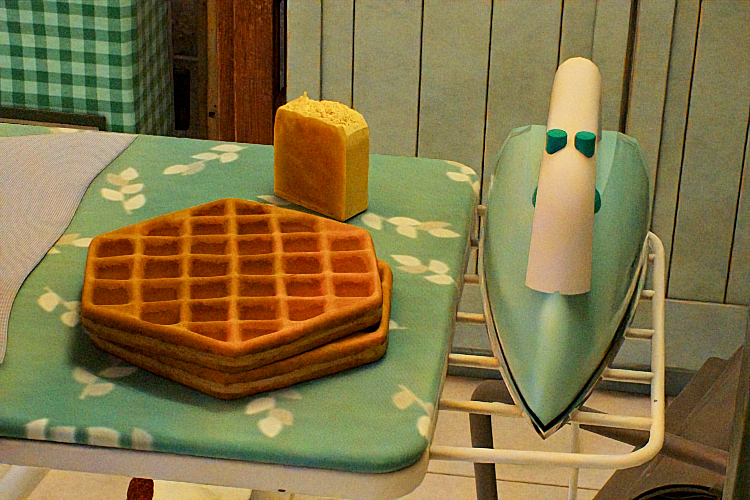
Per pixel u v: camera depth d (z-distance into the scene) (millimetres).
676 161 2498
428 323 1122
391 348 1095
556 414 1047
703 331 2608
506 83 2478
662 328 1158
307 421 1024
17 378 1055
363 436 1012
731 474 1186
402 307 1138
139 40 2632
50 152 1319
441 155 2542
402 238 1219
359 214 1248
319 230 1154
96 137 1343
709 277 2573
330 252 1124
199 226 1162
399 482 1006
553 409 1041
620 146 1216
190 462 1012
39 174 1288
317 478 1005
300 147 1236
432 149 2539
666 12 2395
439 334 1111
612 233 1128
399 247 1208
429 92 2500
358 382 1061
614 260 1121
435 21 2451
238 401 1040
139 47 2636
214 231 1159
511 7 2427
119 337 1055
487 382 1625
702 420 1827
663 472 1741
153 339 1042
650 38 2415
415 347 1097
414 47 2472
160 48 2755
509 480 2523
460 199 1272
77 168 1297
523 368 1065
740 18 2391
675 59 2429
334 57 2495
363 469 998
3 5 2609
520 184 1168
